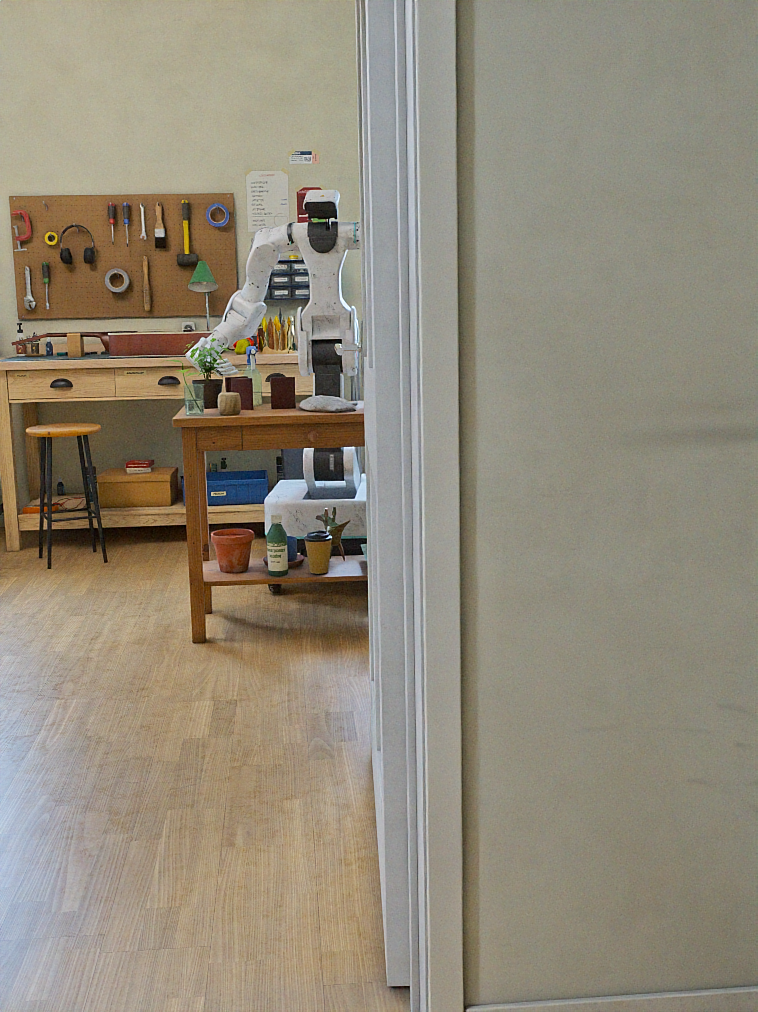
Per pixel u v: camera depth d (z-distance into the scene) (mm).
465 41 1506
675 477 1632
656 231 1570
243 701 3300
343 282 5912
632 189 1557
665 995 1764
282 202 5816
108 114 5676
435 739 1656
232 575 3963
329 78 5732
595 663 1671
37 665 3668
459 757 1664
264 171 5783
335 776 2769
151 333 5312
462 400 1588
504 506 1619
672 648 1677
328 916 2142
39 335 5373
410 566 1703
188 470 3769
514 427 1601
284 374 5335
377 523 1789
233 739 3016
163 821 2548
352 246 4302
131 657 3730
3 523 5970
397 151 1610
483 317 1570
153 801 2651
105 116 5676
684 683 1688
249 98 5717
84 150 5696
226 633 3978
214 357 4314
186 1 5615
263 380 5332
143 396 5303
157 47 5640
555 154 1540
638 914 1747
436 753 1660
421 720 1666
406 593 1710
